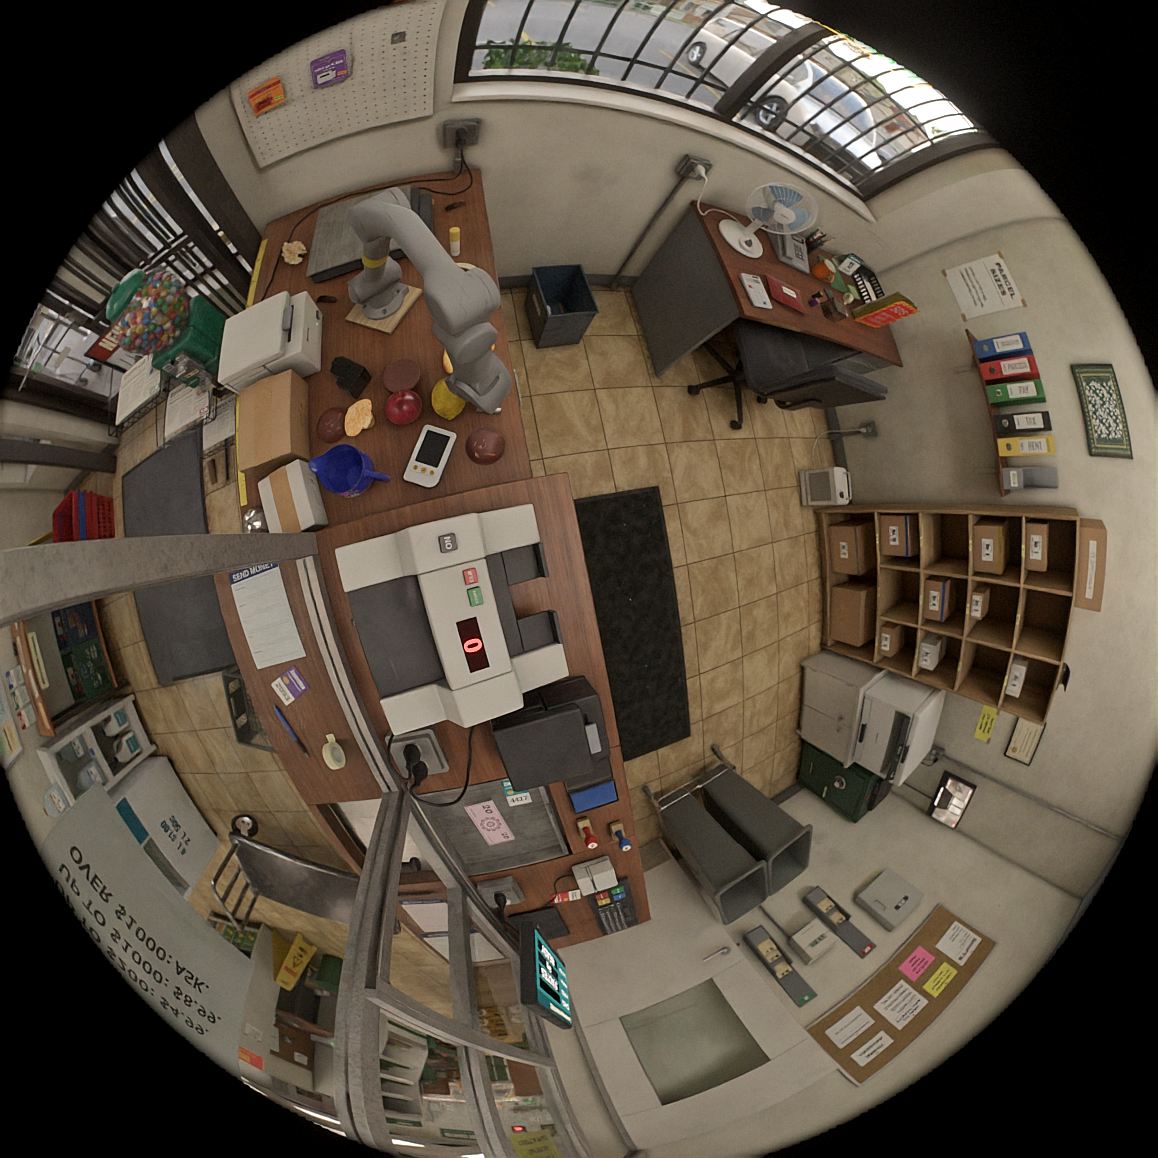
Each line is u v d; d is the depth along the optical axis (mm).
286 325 451
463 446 732
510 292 1404
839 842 1591
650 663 1803
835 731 1793
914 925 691
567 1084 437
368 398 659
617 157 617
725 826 1625
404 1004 188
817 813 1934
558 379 1528
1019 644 761
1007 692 790
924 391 1187
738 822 1432
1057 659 514
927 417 1234
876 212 625
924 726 1245
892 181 410
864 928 887
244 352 427
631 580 1723
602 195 821
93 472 712
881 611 1631
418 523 591
